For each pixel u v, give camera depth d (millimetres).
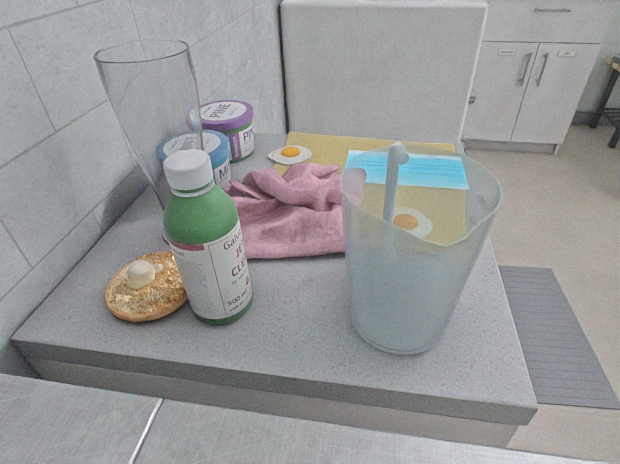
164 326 370
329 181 541
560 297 1492
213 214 302
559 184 2123
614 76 2458
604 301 1478
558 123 2248
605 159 2329
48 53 387
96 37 450
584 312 1440
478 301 386
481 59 2103
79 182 443
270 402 359
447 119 1291
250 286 378
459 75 1201
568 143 2500
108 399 272
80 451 246
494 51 2069
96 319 378
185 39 652
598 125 2704
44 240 401
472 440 346
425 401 318
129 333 364
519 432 1110
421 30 1141
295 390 339
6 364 368
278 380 333
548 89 2144
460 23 1115
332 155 626
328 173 540
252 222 485
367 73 1240
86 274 426
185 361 340
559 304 1465
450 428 339
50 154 400
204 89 737
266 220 488
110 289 390
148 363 349
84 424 259
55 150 406
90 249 469
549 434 1104
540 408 1163
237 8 866
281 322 371
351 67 1236
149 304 377
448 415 326
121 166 514
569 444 1082
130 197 538
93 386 396
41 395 276
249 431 254
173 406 268
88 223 462
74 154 432
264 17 1061
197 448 246
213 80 773
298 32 1196
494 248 1726
